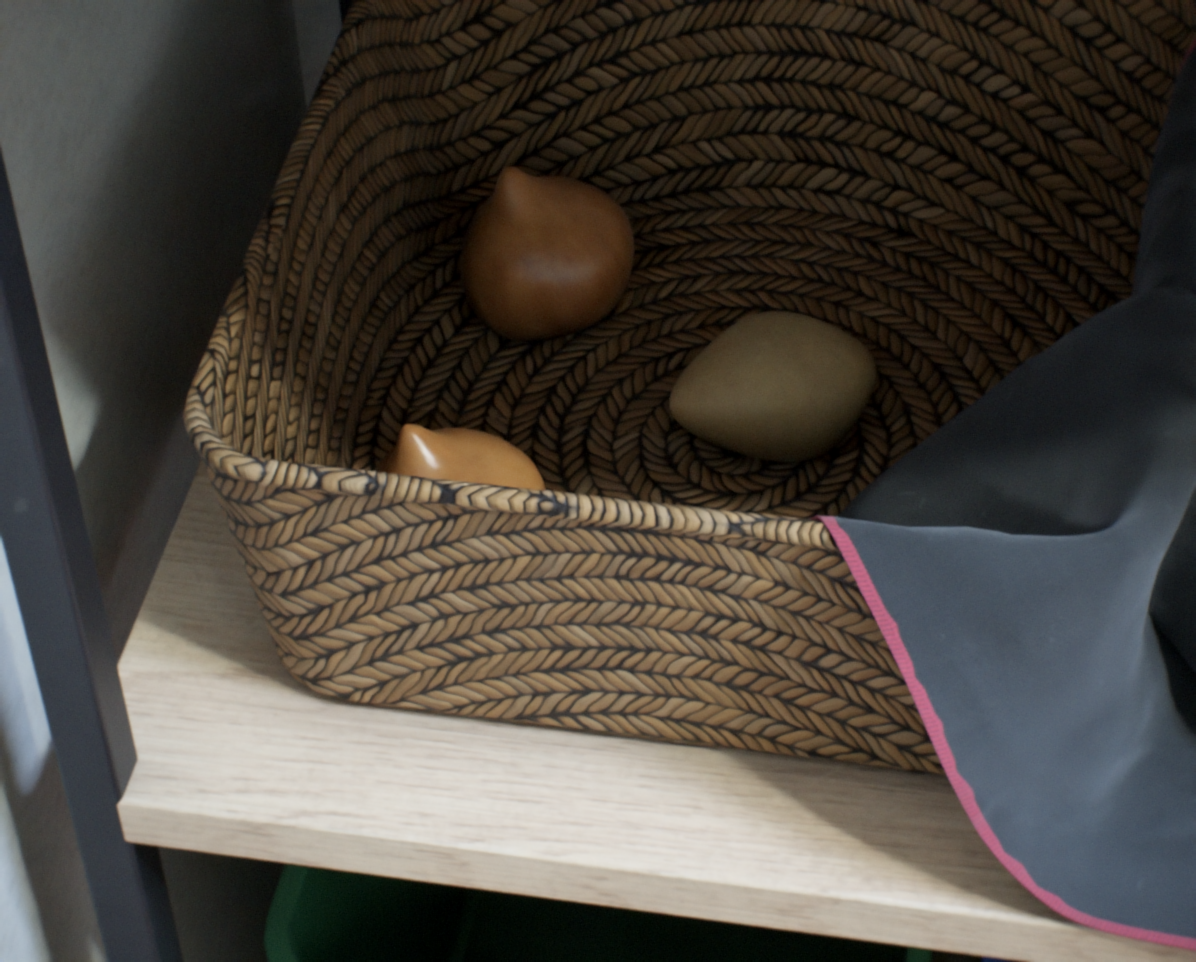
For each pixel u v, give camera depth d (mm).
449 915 1372
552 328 1133
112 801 1012
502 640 989
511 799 1005
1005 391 1013
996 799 939
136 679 1049
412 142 1170
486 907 1395
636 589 954
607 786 1007
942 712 920
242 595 1074
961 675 917
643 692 996
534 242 1122
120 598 1148
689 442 1111
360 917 1238
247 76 1236
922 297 1161
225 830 1011
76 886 1133
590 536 938
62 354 1059
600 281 1127
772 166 1195
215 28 1188
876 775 1005
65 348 1061
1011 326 1148
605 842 991
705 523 921
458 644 995
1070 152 1164
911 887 973
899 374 1132
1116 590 911
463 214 1207
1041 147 1165
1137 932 955
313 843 1007
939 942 978
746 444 1082
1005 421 1006
